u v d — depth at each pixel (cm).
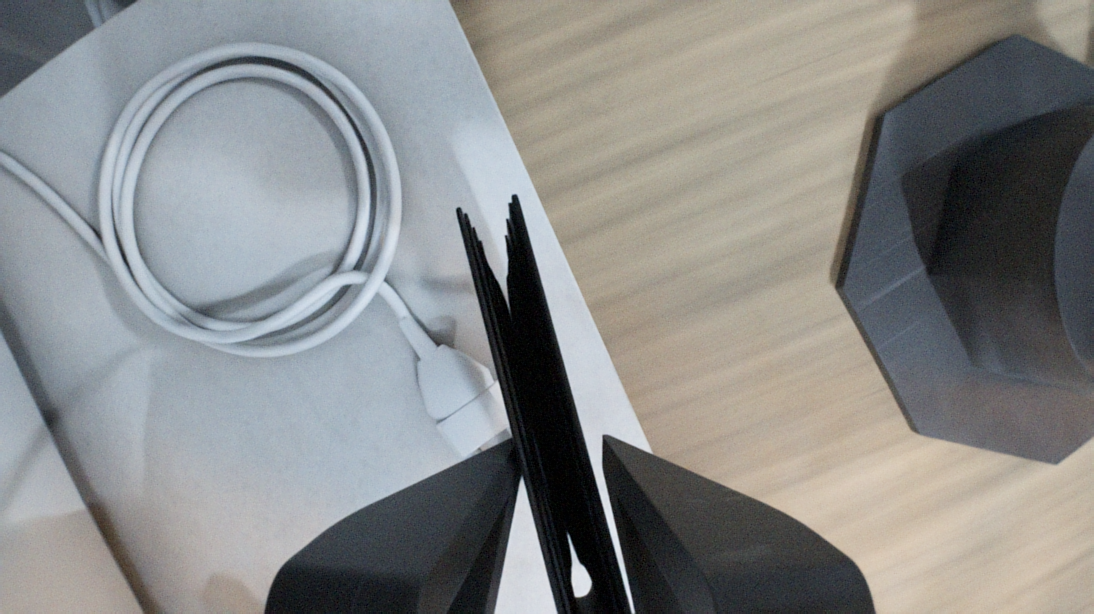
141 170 25.0
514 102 27.1
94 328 25.9
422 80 24.0
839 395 27.7
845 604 6.4
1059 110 22.7
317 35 24.0
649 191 27.2
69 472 25.7
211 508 26.4
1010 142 23.2
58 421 26.5
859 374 27.5
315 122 24.4
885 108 26.2
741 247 27.2
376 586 6.8
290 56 23.1
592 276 27.7
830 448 28.0
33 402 24.9
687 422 28.2
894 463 27.9
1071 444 26.4
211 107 24.5
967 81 25.0
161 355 25.8
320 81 24.2
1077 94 24.6
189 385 25.9
